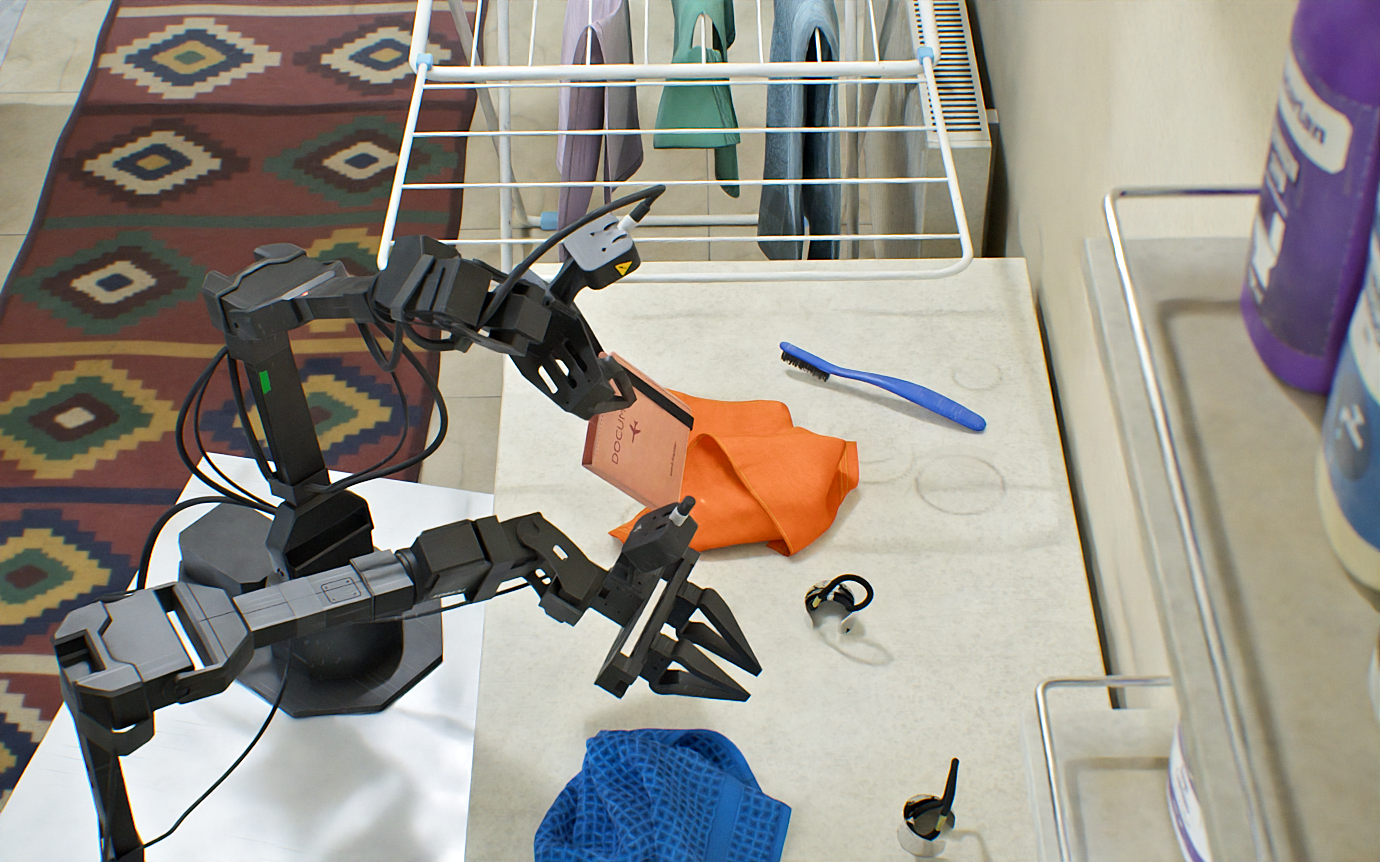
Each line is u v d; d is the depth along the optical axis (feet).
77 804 6.983
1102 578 6.885
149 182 12.615
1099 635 6.947
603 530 7.029
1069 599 6.785
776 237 6.869
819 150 8.924
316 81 13.351
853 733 6.408
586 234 5.886
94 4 14.045
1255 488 3.077
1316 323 3.124
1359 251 3.031
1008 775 6.289
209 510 7.948
